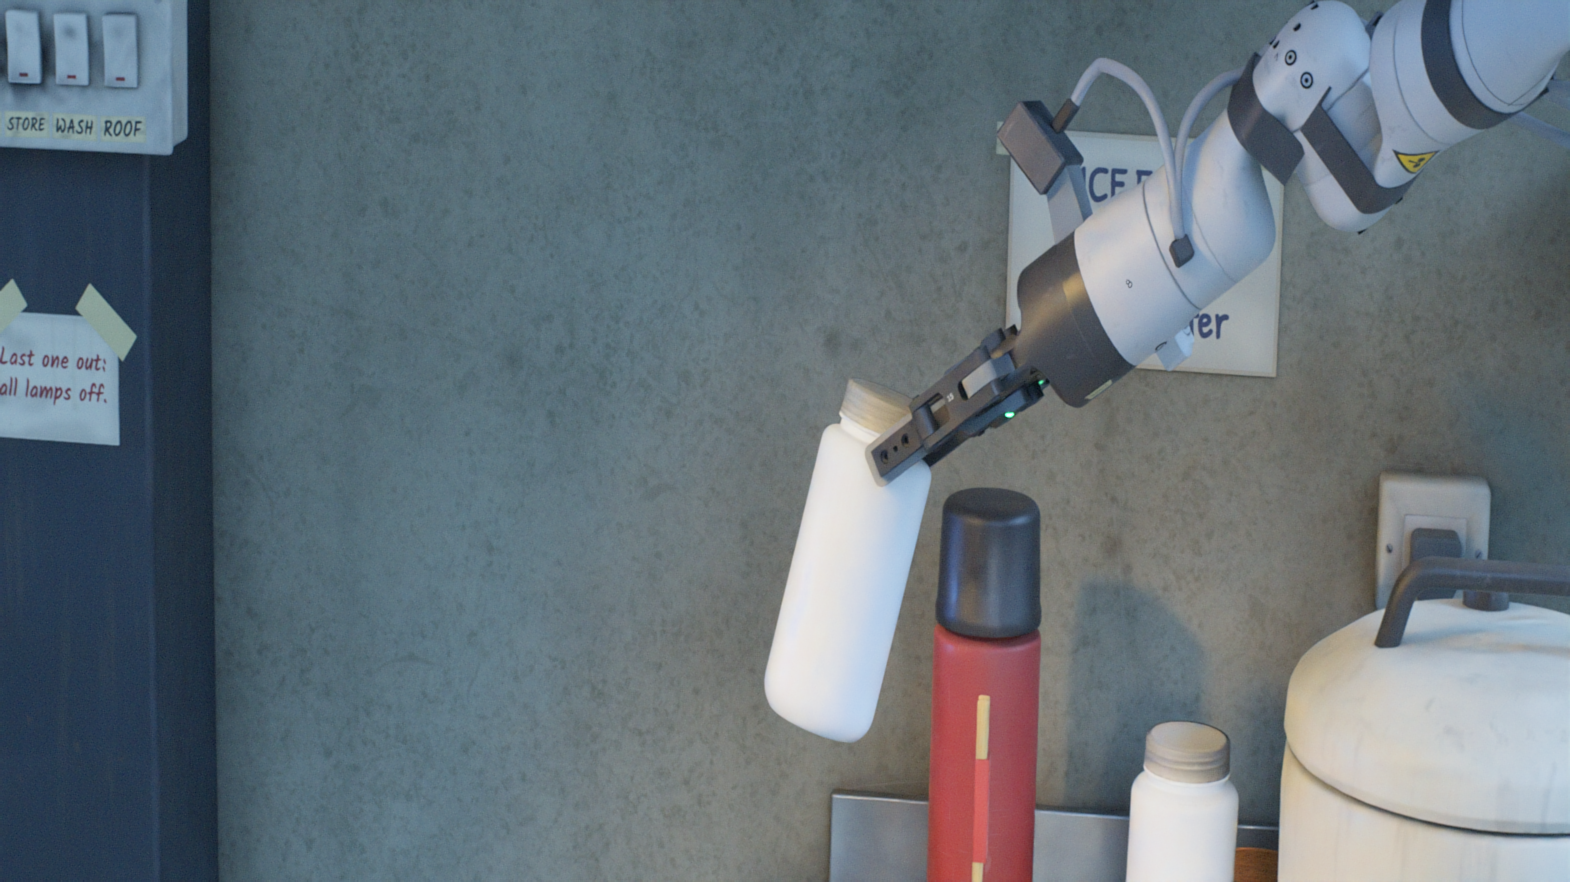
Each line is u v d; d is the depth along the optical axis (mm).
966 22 2241
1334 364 2247
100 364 2201
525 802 2374
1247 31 2217
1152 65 2229
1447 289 2228
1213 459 2268
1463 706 1890
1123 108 2236
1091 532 2288
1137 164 2239
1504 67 1675
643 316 2304
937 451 1995
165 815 2268
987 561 2131
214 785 2390
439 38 2290
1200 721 2300
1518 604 2055
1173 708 2301
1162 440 2271
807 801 2347
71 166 2183
